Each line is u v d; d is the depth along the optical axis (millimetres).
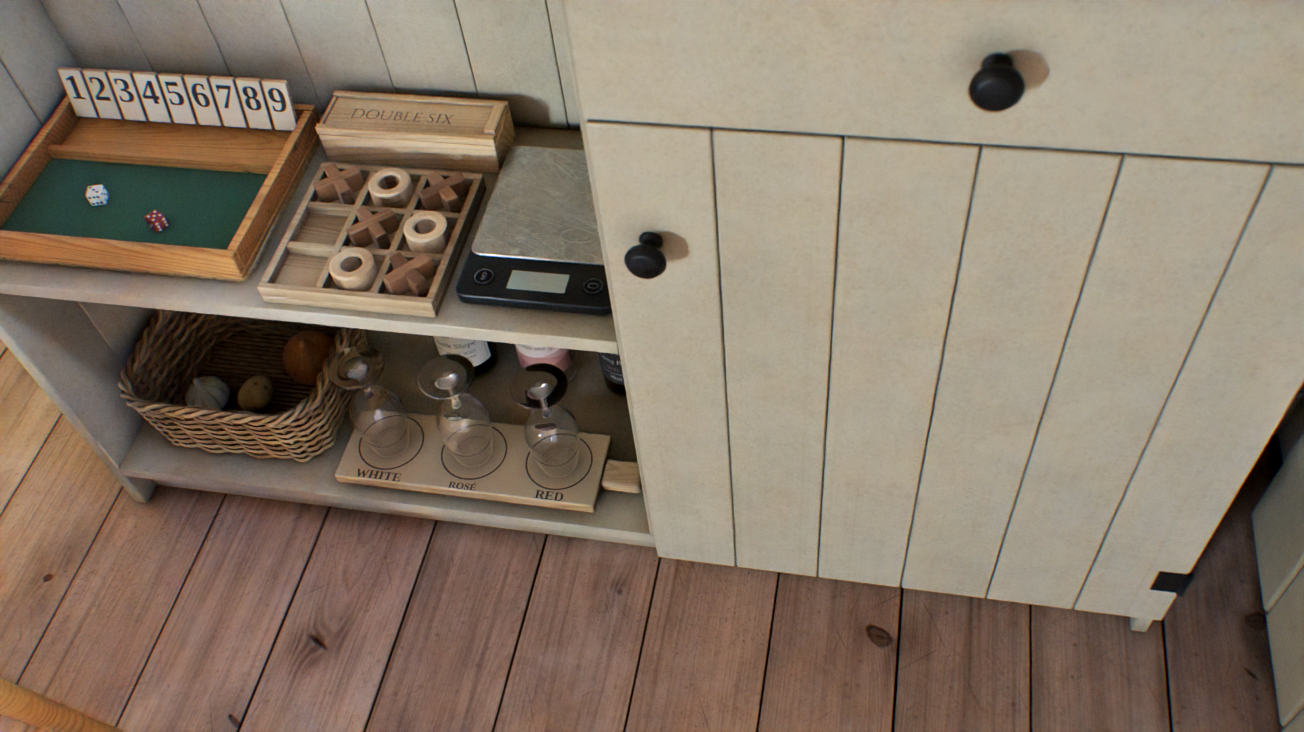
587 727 1335
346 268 1155
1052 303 918
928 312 953
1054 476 1103
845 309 969
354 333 1493
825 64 777
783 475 1188
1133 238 849
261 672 1409
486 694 1369
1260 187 793
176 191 1244
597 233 1159
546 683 1371
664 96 824
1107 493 1110
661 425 1156
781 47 773
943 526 1210
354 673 1398
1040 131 788
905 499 1182
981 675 1338
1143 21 709
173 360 1596
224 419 1391
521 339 1120
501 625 1422
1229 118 753
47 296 1212
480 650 1403
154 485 1581
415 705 1367
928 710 1318
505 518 1416
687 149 859
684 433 1160
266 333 1614
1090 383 987
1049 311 926
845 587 1418
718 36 775
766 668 1384
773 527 1276
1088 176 811
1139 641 1348
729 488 1228
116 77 1273
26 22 1266
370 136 1244
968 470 1121
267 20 1244
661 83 815
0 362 1748
